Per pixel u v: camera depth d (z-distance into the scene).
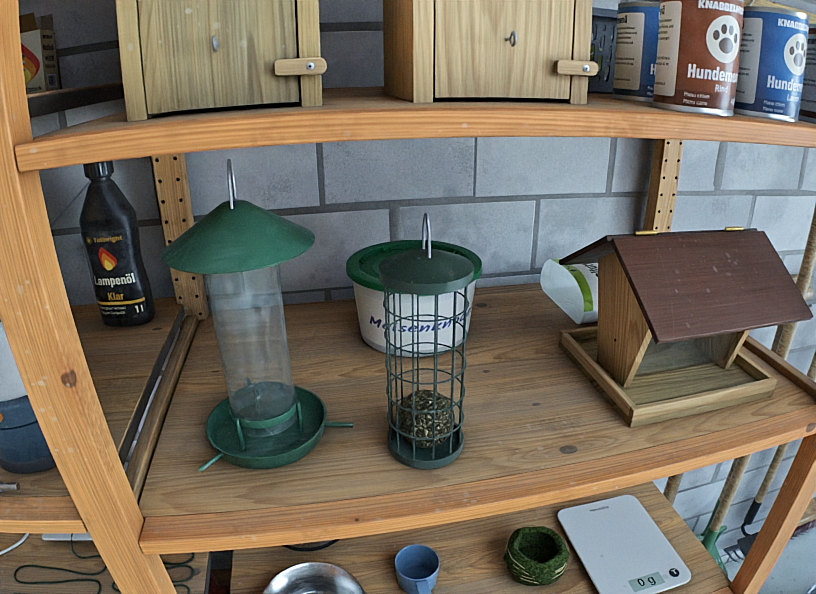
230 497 0.484
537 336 0.783
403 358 0.728
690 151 0.949
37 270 0.312
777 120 0.424
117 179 0.769
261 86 0.370
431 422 0.518
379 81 0.794
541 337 0.780
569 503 0.961
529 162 0.897
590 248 0.629
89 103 0.470
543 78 0.408
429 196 0.887
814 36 0.431
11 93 0.273
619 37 0.516
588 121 0.348
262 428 0.529
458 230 0.923
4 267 0.305
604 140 0.906
